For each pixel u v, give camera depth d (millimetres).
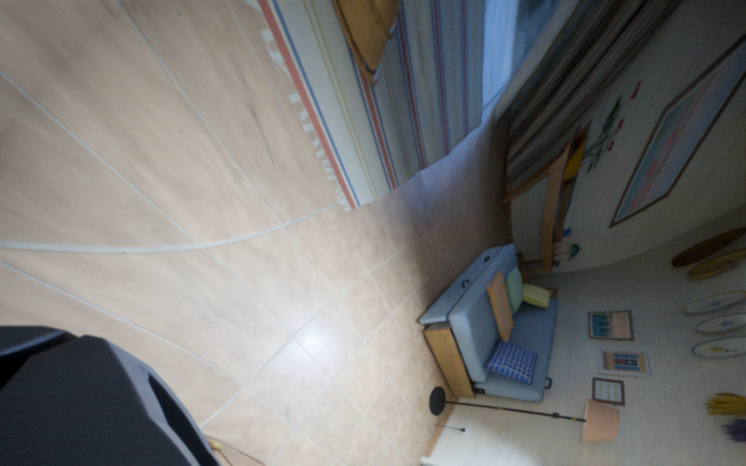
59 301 555
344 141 961
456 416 2190
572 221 2709
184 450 53
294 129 831
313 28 900
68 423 50
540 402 1932
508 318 2118
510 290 1991
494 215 2539
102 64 614
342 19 963
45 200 557
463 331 1551
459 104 1627
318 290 956
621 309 2233
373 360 1394
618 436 1483
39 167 559
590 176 2464
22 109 561
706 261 2105
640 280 2409
